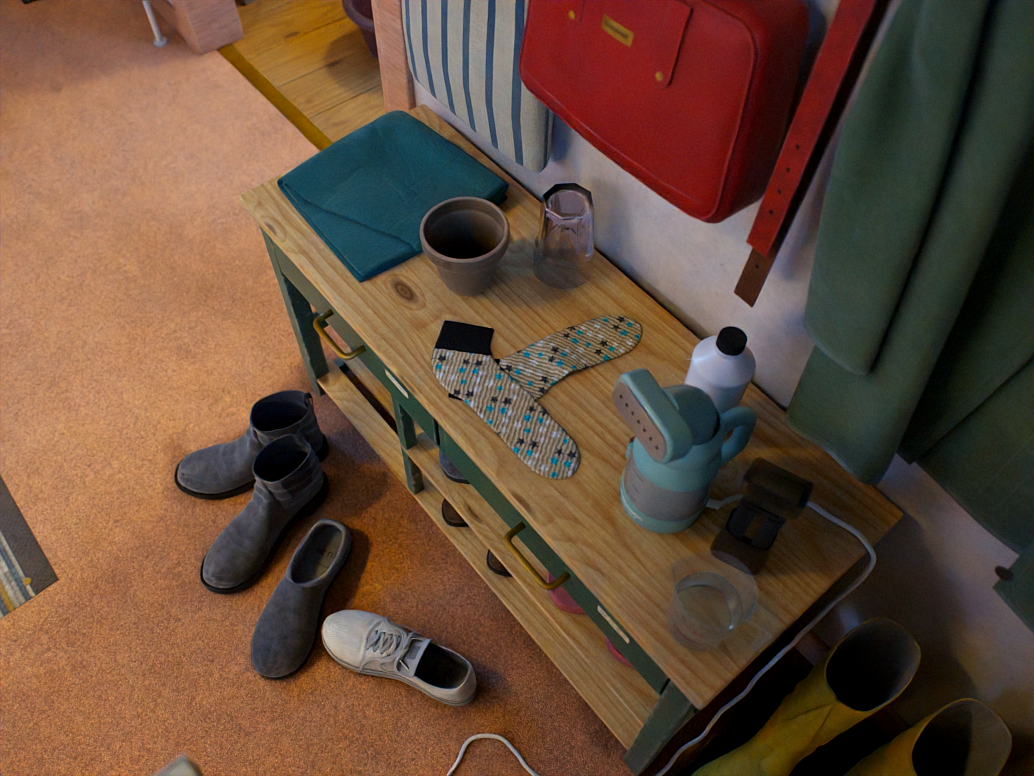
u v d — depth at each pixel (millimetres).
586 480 999
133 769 1277
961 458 854
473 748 1302
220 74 2189
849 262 734
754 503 838
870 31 668
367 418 1558
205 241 1869
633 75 799
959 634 1058
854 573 1166
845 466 897
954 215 637
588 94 859
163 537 1483
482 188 1224
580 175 1173
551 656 1325
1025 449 767
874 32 666
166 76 2181
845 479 1006
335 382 1600
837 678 1209
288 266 1290
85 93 2138
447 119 1387
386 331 1115
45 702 1328
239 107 2119
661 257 1127
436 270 1175
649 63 780
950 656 1096
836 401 868
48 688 1339
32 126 2066
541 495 988
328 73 2200
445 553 1476
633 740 1258
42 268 1817
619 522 970
